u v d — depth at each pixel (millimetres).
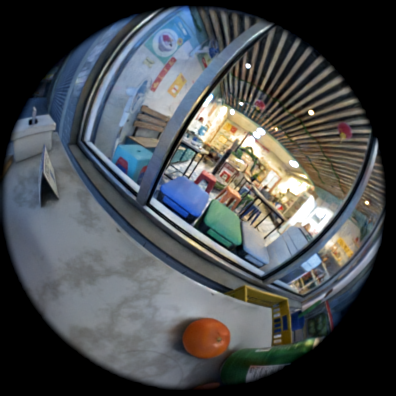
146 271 110
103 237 108
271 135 3060
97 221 116
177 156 2624
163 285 106
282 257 656
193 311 92
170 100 1476
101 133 914
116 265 94
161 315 74
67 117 408
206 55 924
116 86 613
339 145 685
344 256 763
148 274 108
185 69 1040
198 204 724
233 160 6278
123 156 698
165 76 957
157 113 1442
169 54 629
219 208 845
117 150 697
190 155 3357
